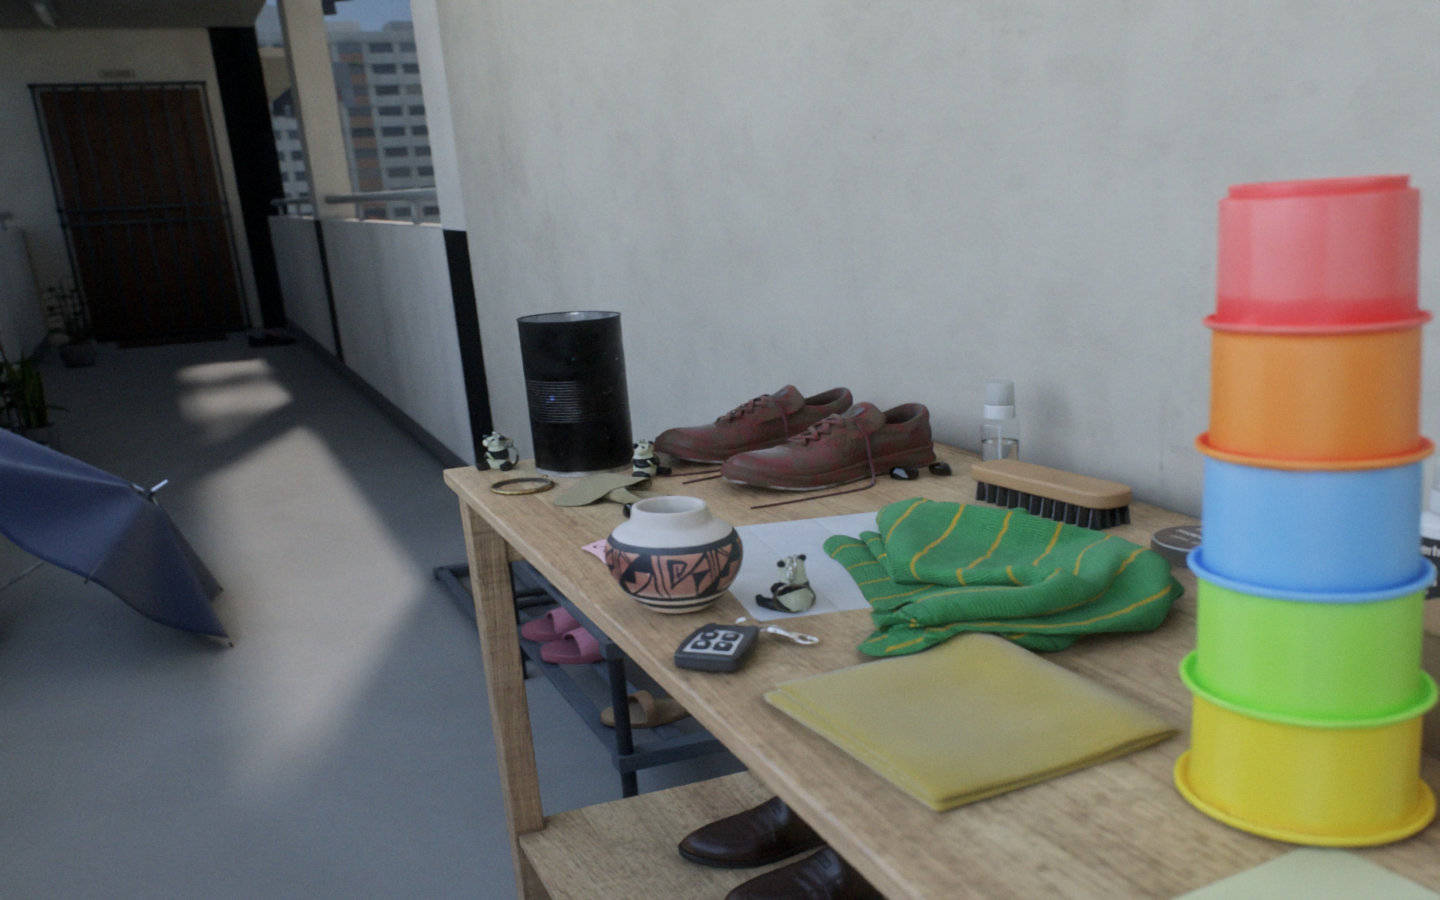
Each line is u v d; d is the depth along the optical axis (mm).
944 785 573
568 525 1080
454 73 3025
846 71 1381
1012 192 1156
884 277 1390
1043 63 1083
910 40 1258
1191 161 951
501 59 2627
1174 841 533
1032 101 1106
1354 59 809
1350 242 464
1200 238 958
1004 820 557
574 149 2298
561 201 2432
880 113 1334
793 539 1005
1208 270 956
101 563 2302
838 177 1441
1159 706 666
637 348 2190
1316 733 513
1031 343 1173
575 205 2356
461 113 3037
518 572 2894
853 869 1236
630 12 1924
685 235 1893
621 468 1274
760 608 847
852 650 765
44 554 2272
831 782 600
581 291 2425
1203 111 931
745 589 888
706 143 1758
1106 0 1000
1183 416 1010
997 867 520
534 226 2640
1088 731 619
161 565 2524
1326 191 464
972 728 634
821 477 1157
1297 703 513
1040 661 695
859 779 601
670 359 2052
